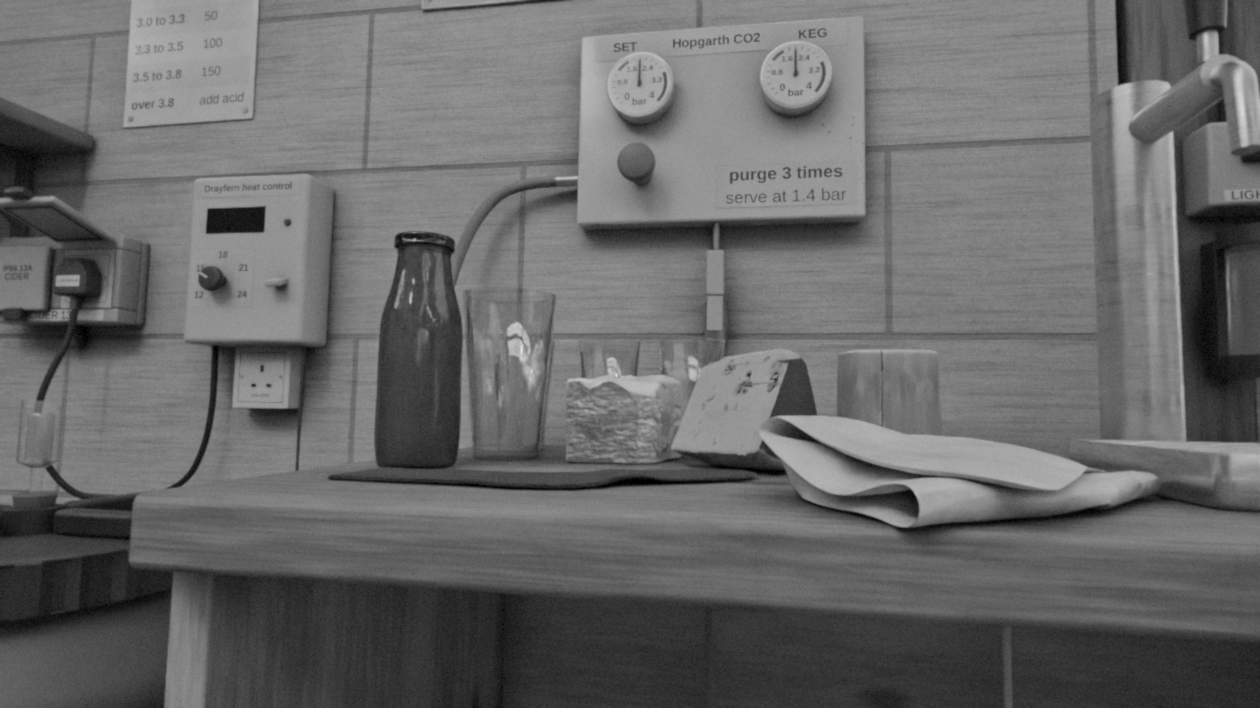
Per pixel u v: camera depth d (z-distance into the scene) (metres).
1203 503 0.363
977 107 0.783
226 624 0.375
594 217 0.817
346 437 0.883
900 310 0.780
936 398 0.518
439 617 0.637
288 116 0.933
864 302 0.787
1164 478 0.396
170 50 0.971
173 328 0.938
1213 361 0.704
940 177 0.784
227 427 0.912
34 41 1.015
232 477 0.906
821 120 0.781
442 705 0.644
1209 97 0.499
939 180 0.784
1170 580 0.267
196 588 0.365
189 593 0.365
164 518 0.343
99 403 0.949
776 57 0.768
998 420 0.754
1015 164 0.771
